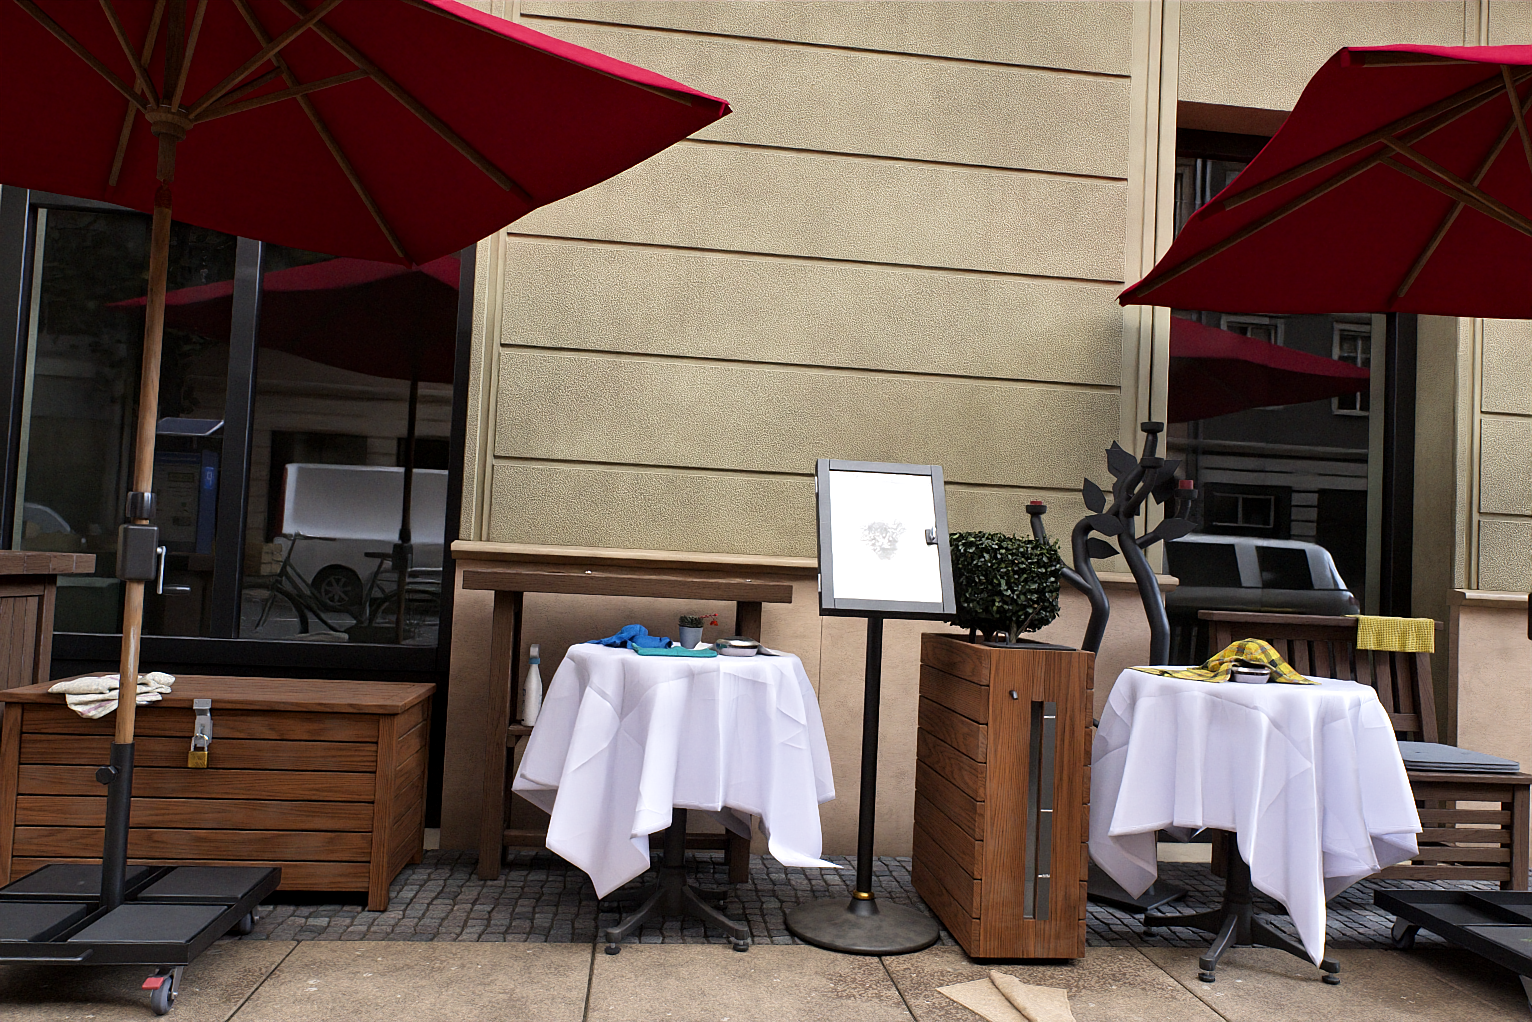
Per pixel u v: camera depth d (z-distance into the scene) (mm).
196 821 2868
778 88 3813
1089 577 3513
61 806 2831
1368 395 5032
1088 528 3543
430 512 5344
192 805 2868
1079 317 3907
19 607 3191
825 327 3799
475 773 3578
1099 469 3894
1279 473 5714
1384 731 2649
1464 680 3994
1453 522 4054
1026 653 2741
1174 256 3382
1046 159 3916
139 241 5185
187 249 5260
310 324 5313
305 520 5274
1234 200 2941
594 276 3713
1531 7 4163
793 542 3757
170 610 5188
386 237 3703
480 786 3578
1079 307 3908
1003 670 2733
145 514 2463
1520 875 3347
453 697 3579
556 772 2738
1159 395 3932
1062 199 3917
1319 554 5337
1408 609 4248
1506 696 4011
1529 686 4023
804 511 3765
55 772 2833
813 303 3797
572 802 2555
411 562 5324
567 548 3610
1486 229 3448
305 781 2903
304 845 2896
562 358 3690
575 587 3254
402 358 5357
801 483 3768
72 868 2649
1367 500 4547
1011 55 3916
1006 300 3878
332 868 2902
